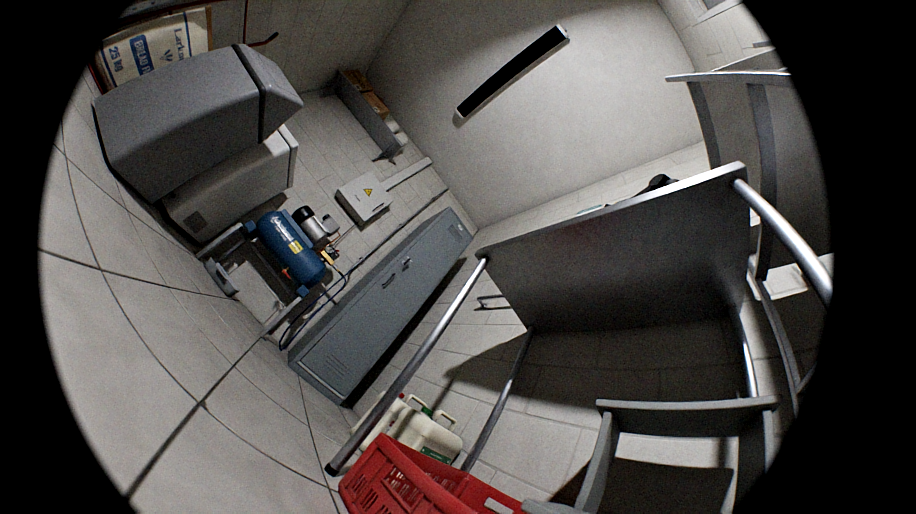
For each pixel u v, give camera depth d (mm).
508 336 1046
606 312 636
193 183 689
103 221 167
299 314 1344
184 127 402
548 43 1152
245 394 365
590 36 991
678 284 420
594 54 1069
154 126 312
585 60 1139
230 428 221
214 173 763
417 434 577
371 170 2124
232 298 1046
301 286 1261
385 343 1358
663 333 504
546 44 1165
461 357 1137
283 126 1026
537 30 1164
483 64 1586
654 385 414
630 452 323
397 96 2255
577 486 338
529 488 408
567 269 636
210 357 349
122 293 165
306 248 1322
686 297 418
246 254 1293
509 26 1242
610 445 278
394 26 1648
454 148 2359
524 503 156
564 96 1426
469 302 1577
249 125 672
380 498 240
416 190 2430
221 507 83
